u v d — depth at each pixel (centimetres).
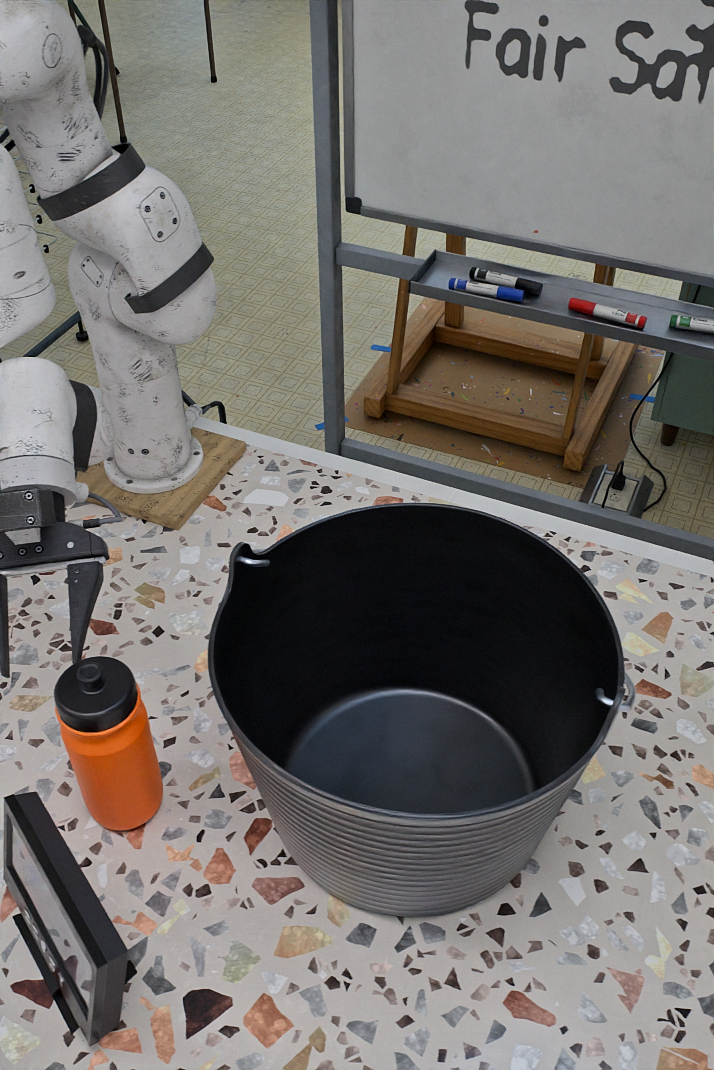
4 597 92.0
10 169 87.0
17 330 93.2
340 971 86.7
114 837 95.9
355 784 99.4
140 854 94.7
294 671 99.9
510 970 86.8
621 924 89.6
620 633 113.9
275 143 403.4
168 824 96.9
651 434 268.7
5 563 91.6
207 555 123.0
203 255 106.8
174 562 122.2
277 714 99.0
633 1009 84.4
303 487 132.0
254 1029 83.4
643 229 160.0
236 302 317.2
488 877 84.7
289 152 397.2
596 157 155.9
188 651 112.2
